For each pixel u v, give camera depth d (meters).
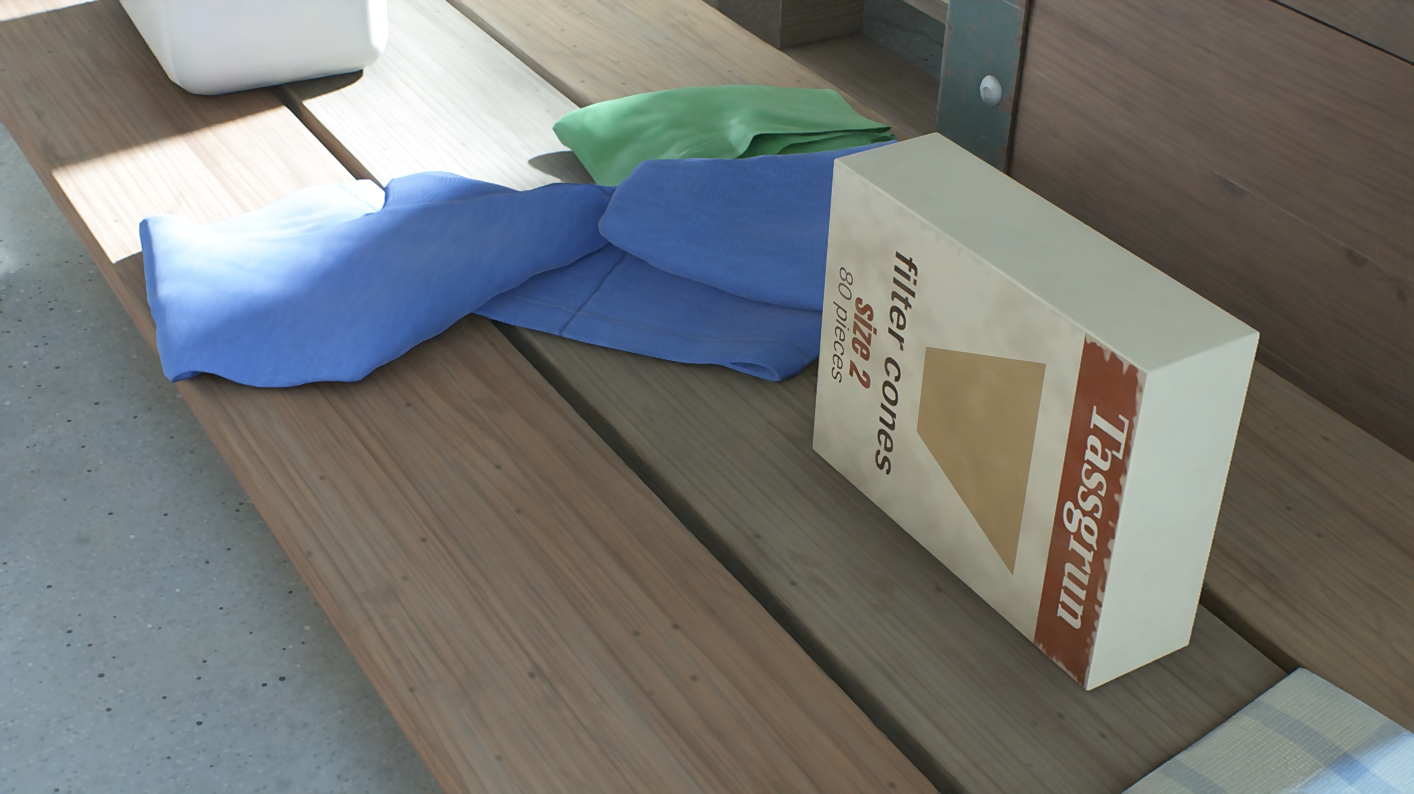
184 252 0.820
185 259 0.815
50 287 1.267
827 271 0.697
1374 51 0.880
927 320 0.649
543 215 0.846
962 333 0.634
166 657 0.960
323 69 1.013
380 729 0.920
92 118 0.978
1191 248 1.023
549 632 0.647
